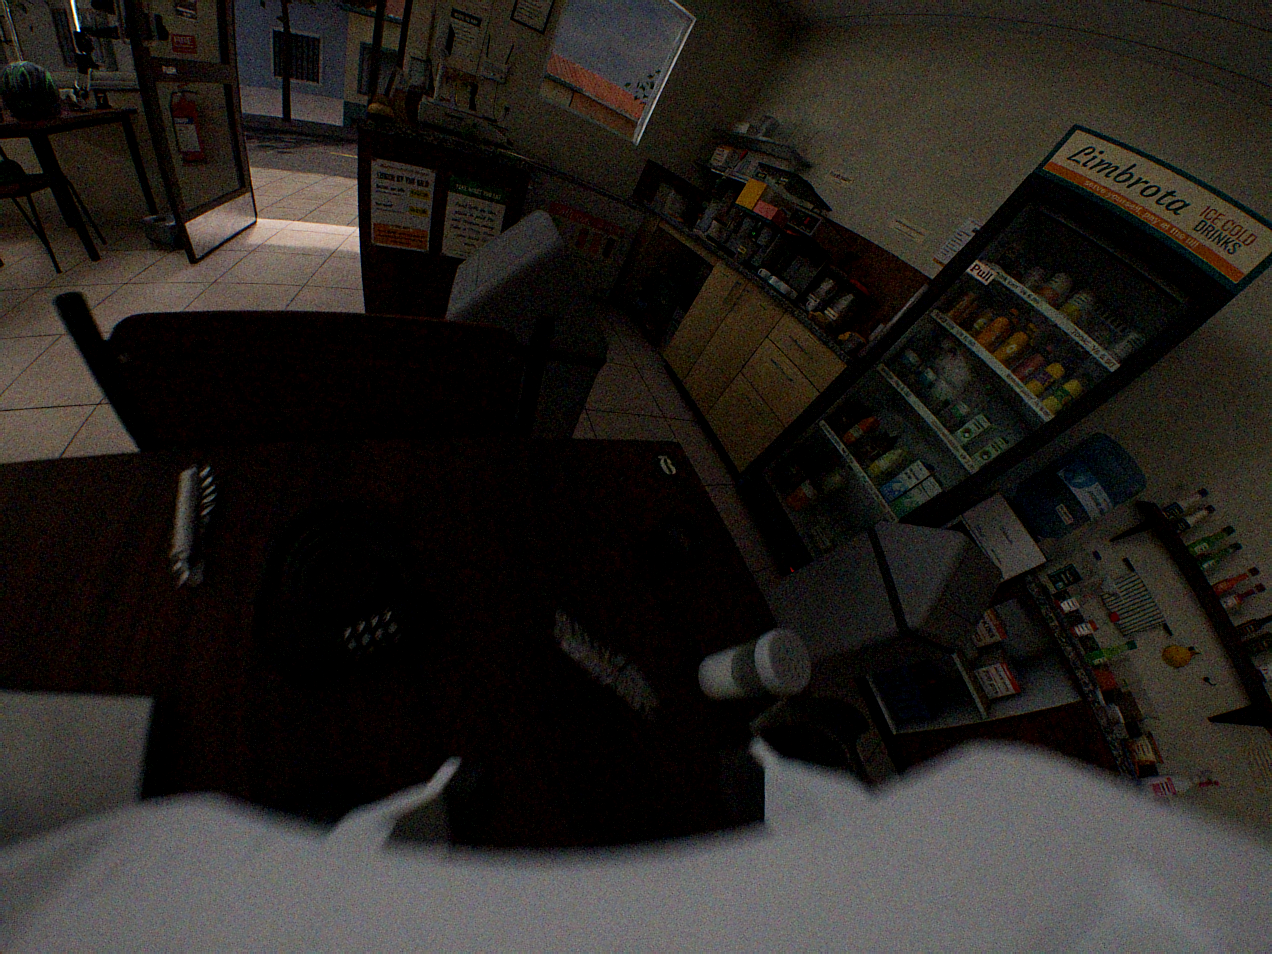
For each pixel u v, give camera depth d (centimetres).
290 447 19.4
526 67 127.9
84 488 9.0
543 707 18.5
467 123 80.1
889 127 110.5
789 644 19.4
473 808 6.3
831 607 91.8
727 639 27.9
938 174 100.4
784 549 145.5
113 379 11.3
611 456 35.5
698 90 164.6
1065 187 41.0
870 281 144.0
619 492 32.8
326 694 13.2
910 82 91.9
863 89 112.7
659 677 23.1
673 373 220.6
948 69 75.2
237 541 14.3
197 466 14.6
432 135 63.0
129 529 10.3
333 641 13.1
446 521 22.9
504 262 52.7
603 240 212.9
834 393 117.4
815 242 136.7
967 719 86.3
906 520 97.4
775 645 18.8
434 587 19.8
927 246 115.7
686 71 151.1
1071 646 59.0
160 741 7.0
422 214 82.3
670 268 248.7
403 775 12.8
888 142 114.0
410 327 24.3
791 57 139.6
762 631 30.2
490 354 30.1
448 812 6.1
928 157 101.1
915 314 86.9
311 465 19.6
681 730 21.2
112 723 5.6
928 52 77.8
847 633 82.0
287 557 14.9
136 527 10.6
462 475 25.8
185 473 13.1
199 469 14.6
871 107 113.6
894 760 109.2
